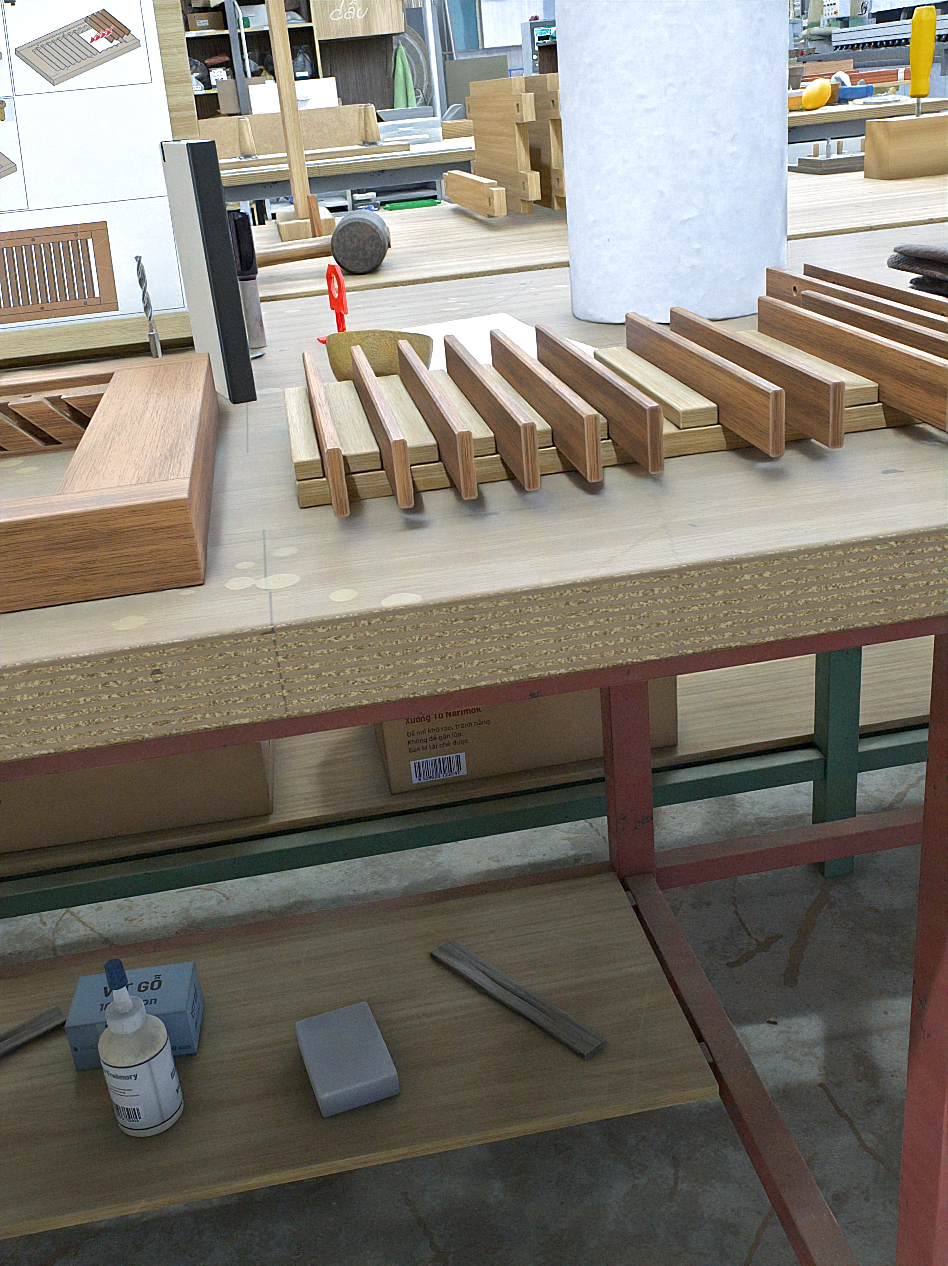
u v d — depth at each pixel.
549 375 0.546
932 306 0.645
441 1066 1.065
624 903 1.250
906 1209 0.683
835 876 1.564
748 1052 1.300
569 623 0.434
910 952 1.420
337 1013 1.101
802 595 0.445
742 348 0.576
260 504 0.543
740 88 0.781
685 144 0.787
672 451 0.549
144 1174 0.986
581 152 0.825
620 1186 1.159
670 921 1.237
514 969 1.173
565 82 0.823
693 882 1.337
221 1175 0.978
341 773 1.544
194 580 0.455
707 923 1.501
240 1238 1.144
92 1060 1.096
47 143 0.923
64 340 0.895
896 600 0.453
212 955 1.234
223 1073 1.081
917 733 1.529
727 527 0.462
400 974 1.181
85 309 0.910
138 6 0.942
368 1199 1.171
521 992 1.133
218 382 0.756
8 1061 1.120
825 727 1.482
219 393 0.765
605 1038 1.069
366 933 1.244
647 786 1.275
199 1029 1.132
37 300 0.908
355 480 0.530
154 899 1.653
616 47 0.776
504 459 0.523
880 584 0.449
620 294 0.840
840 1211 1.112
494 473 0.539
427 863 1.672
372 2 7.853
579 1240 1.109
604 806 1.472
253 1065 1.087
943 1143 0.625
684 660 0.499
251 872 1.426
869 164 1.637
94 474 0.481
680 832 1.685
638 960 1.168
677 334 0.604
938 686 0.557
